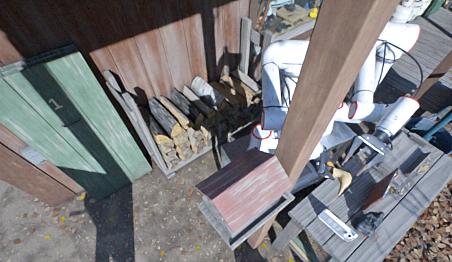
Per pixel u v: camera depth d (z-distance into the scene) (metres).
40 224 1.873
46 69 1.153
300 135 0.554
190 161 2.175
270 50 0.935
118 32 1.344
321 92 0.434
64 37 1.198
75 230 1.851
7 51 1.096
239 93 2.009
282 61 0.959
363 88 0.926
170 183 2.096
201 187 0.606
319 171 0.844
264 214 0.720
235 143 1.409
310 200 1.144
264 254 1.783
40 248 1.777
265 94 0.862
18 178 1.566
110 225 1.881
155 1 1.356
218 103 1.826
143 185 2.080
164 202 1.997
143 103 1.807
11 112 1.177
